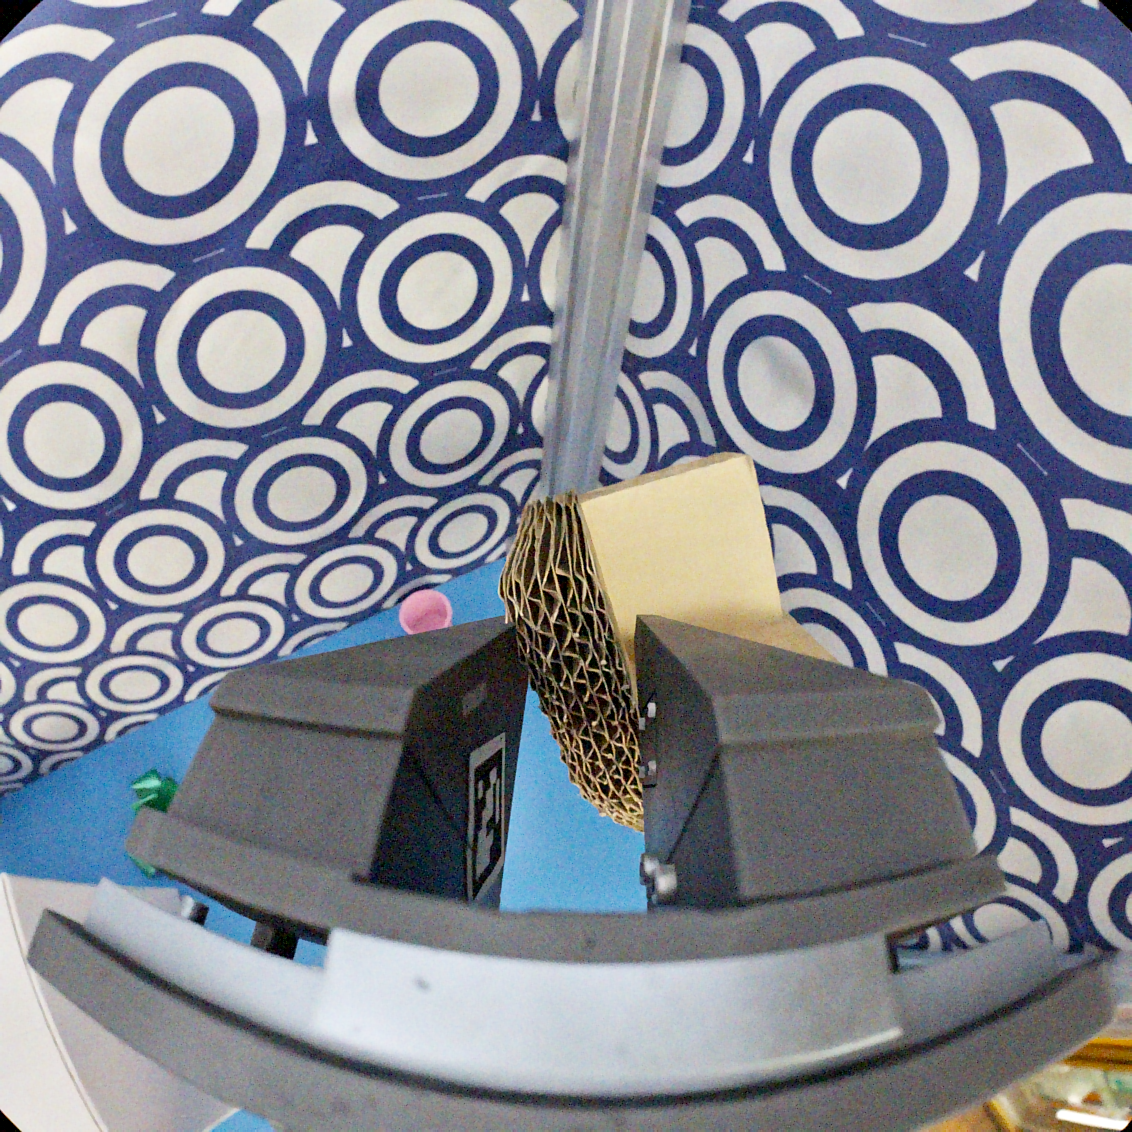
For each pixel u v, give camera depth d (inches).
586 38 5.96
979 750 7.37
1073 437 4.27
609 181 8.20
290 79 4.52
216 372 8.21
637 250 10.13
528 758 16.35
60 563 8.22
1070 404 4.14
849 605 9.64
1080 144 2.14
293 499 12.23
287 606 15.31
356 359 10.21
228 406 8.99
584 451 16.21
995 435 5.44
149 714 14.41
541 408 15.15
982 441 5.69
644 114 7.20
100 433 7.15
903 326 6.05
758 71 5.20
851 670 2.07
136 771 13.49
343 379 10.42
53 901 5.82
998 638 6.49
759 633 7.41
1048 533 5.13
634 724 5.18
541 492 18.53
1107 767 4.65
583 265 10.18
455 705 2.34
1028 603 5.78
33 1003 3.35
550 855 14.53
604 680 4.39
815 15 3.68
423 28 4.80
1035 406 4.66
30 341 4.73
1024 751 6.34
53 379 5.59
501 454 15.85
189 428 8.69
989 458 5.68
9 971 3.47
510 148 7.81
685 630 3.78
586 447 16.00
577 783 4.72
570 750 4.68
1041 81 1.98
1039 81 2.00
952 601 7.22
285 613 15.50
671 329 10.87
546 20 5.48
